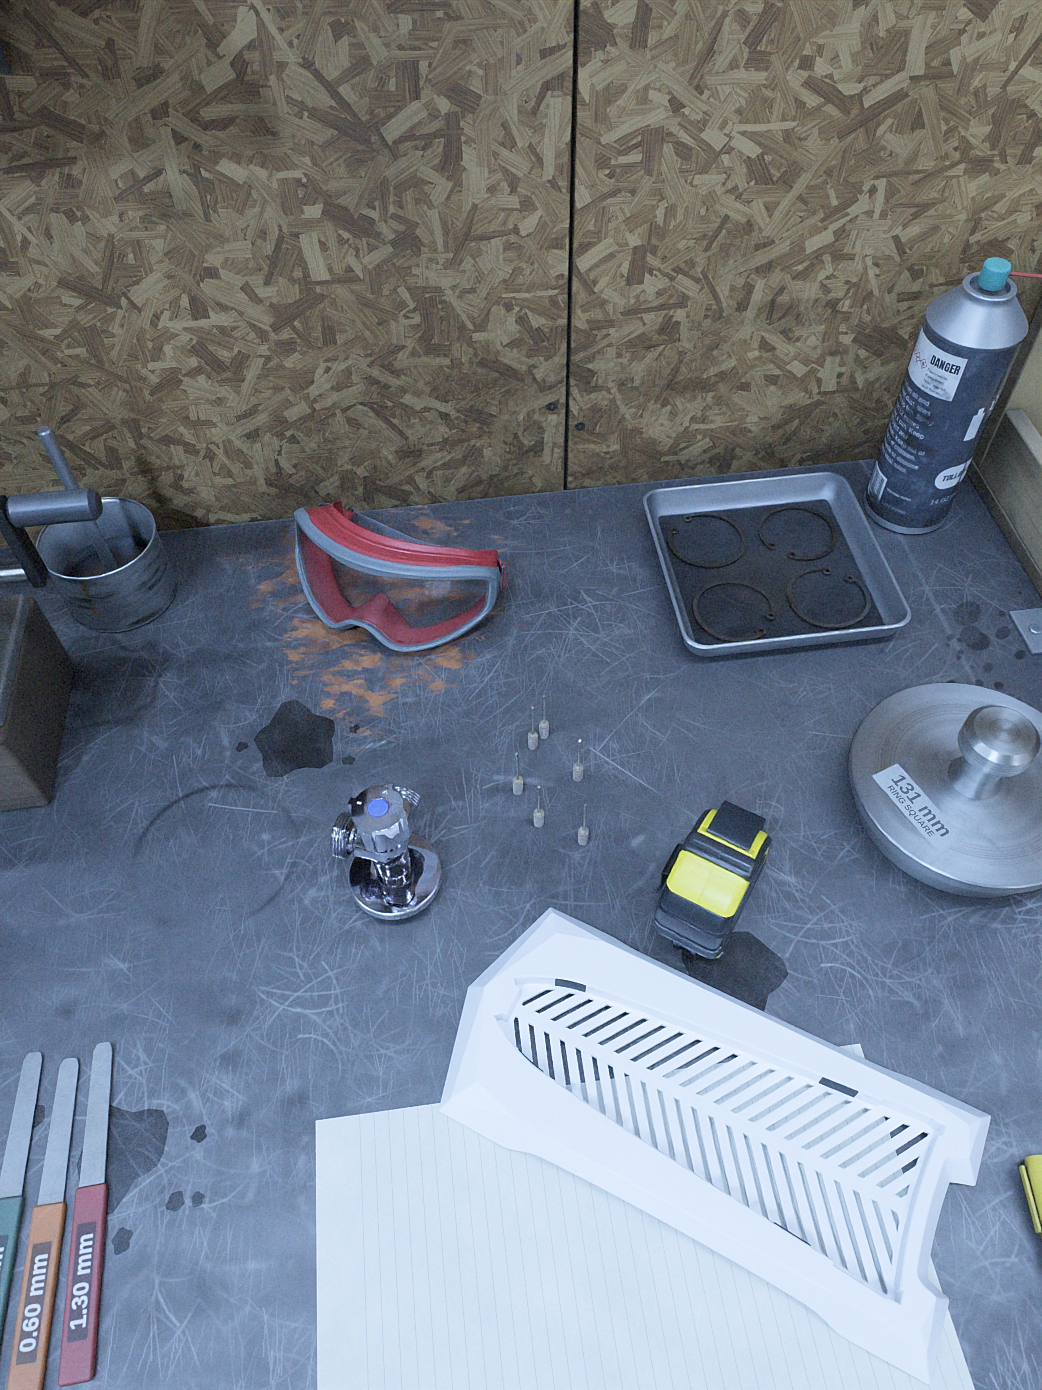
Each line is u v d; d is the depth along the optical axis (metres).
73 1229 0.501
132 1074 0.550
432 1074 0.547
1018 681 0.702
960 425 0.704
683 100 0.601
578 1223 0.501
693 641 0.699
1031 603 0.745
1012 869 0.579
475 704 0.697
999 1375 0.463
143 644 0.734
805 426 0.813
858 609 0.740
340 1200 0.509
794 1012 0.565
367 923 0.601
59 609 0.756
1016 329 0.656
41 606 0.758
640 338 0.727
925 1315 0.461
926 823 0.598
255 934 0.598
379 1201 0.509
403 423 0.759
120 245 0.625
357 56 0.559
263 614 0.749
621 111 0.601
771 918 0.599
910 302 0.733
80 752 0.678
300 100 0.573
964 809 0.603
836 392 0.790
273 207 0.619
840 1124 0.527
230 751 0.676
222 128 0.580
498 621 0.742
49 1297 0.483
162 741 0.682
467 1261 0.492
